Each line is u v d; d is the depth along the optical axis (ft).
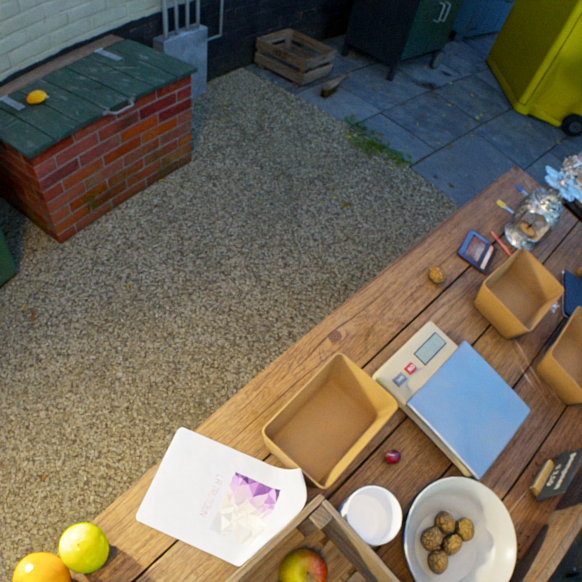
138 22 4.752
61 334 5.663
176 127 5.362
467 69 6.981
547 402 2.393
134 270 5.806
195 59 5.742
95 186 5.415
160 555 2.288
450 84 6.799
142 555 2.277
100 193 5.577
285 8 5.751
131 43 4.653
